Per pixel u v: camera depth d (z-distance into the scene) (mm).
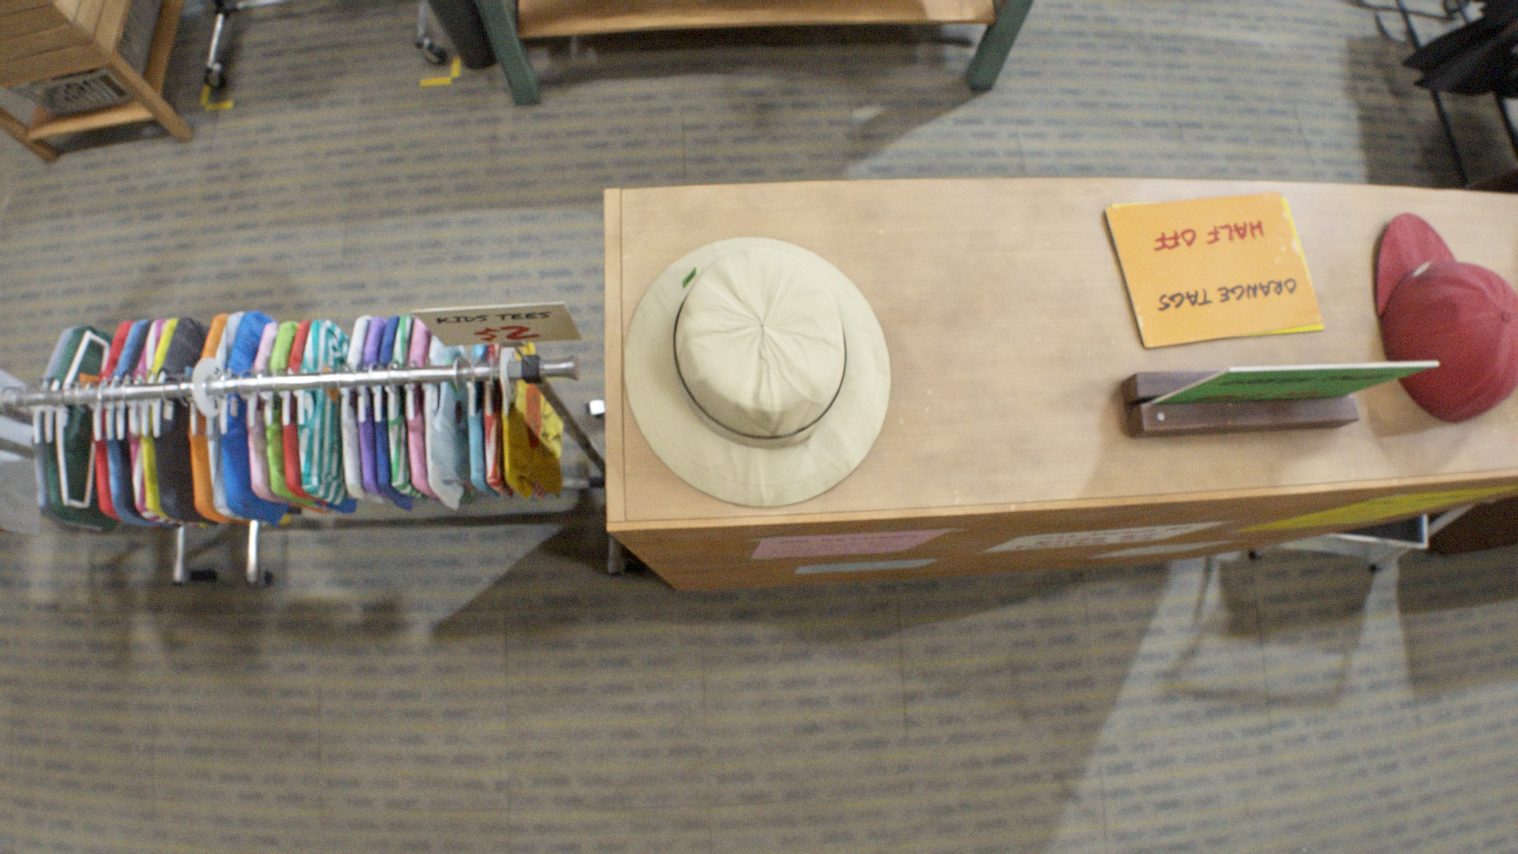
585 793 2036
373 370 1185
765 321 748
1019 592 2147
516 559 2171
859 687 2095
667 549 1036
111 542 2177
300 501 1342
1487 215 911
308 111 2487
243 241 2385
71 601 2138
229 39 2561
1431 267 839
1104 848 1995
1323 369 688
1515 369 766
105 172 2451
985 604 2141
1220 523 1109
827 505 831
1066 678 2095
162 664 2101
